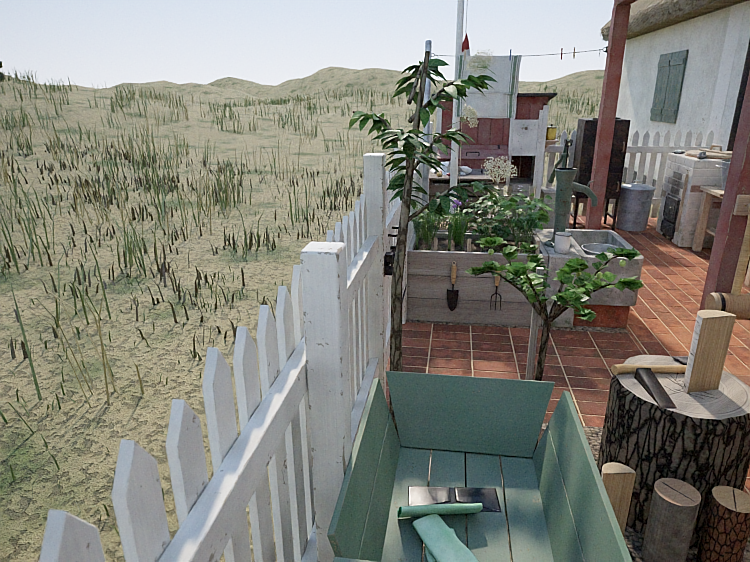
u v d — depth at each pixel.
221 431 0.812
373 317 2.244
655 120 7.298
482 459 1.565
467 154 5.186
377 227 2.111
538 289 1.724
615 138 5.249
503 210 3.611
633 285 1.646
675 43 6.800
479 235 3.479
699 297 3.738
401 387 1.632
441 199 1.835
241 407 0.915
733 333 3.175
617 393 1.747
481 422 1.590
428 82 3.899
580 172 5.403
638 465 1.701
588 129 5.258
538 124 5.175
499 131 5.276
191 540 0.669
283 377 1.055
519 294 3.240
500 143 5.312
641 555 1.655
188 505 0.717
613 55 3.420
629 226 5.545
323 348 1.091
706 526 1.566
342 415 1.140
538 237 3.569
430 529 1.266
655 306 3.586
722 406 1.613
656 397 1.642
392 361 2.057
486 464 1.544
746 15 5.128
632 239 5.238
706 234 4.764
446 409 1.608
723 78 5.523
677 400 1.646
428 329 3.267
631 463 1.722
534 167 5.339
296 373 1.069
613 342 3.073
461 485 1.461
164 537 0.658
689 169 4.800
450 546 1.218
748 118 1.753
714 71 5.725
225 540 0.740
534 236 3.562
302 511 1.303
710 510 1.546
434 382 1.619
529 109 5.168
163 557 0.644
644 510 1.721
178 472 0.696
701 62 6.043
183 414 0.693
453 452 1.596
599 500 1.097
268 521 1.051
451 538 1.242
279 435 0.962
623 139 5.241
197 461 0.737
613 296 3.157
